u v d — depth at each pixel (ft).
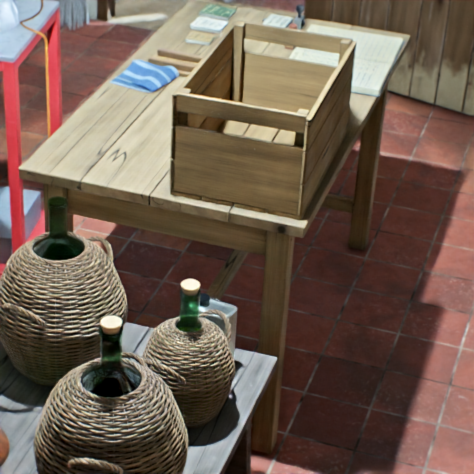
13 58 11.643
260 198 10.159
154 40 13.082
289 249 10.431
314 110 9.800
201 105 9.892
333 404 12.250
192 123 10.511
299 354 12.904
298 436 11.829
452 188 15.984
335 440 11.805
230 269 13.161
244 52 11.338
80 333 9.789
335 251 14.599
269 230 10.182
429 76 17.773
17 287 9.764
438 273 14.302
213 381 9.559
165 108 11.755
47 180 10.643
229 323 9.930
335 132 10.880
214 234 10.632
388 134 17.176
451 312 13.660
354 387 12.488
